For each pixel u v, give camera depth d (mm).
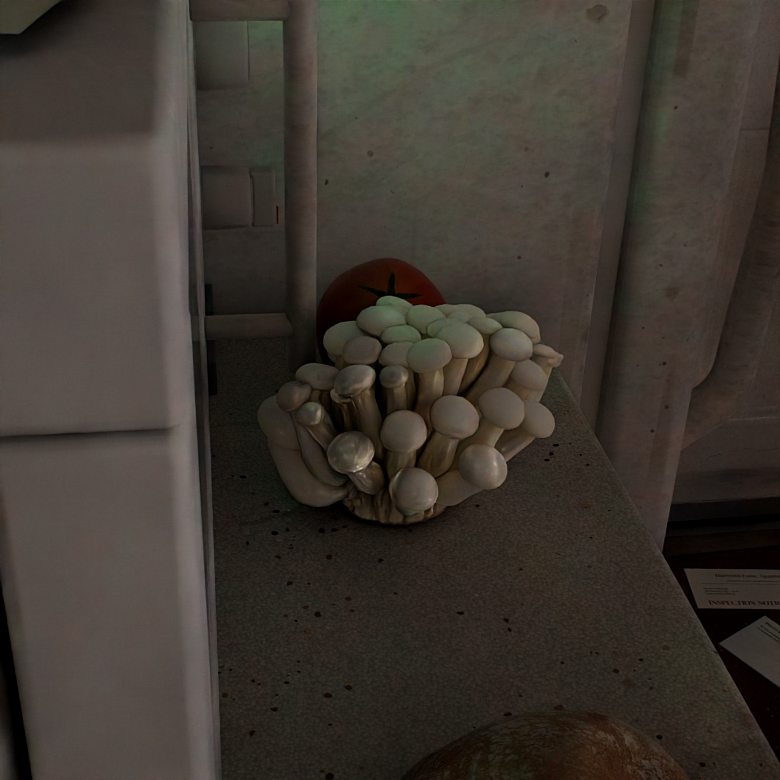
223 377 603
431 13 599
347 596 465
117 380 148
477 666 435
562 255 678
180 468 156
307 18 427
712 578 1909
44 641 166
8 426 149
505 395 471
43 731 175
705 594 1875
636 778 325
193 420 175
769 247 735
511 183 652
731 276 1801
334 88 611
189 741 179
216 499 516
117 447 153
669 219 677
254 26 589
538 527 506
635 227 681
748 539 2019
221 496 518
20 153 133
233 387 595
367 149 630
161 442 154
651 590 474
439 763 329
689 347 723
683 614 462
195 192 432
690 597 1869
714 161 664
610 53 624
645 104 649
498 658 439
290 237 469
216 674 347
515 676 431
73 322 143
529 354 471
